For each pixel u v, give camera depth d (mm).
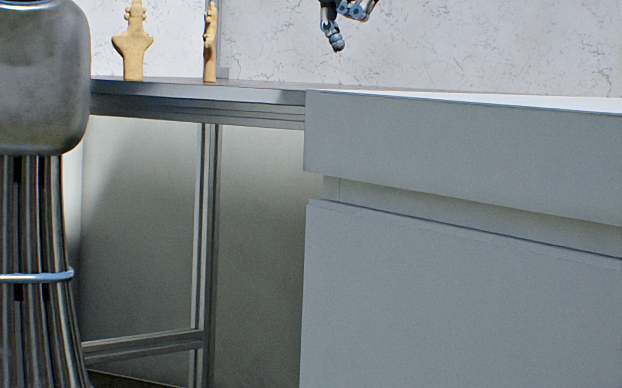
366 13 3036
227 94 3258
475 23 3761
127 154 4767
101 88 3464
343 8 3016
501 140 891
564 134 841
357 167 1030
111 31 3977
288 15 4082
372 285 1017
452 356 937
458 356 932
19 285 3234
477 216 928
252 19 4151
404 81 3883
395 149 989
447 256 942
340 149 1049
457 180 929
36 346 3219
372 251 1017
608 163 810
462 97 1009
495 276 900
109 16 3969
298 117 3180
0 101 3144
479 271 913
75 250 4880
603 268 817
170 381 4701
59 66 3171
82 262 4888
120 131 4780
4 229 3204
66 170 4830
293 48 4076
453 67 3800
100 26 3950
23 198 3212
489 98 1011
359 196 1047
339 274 1054
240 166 4524
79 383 3281
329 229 1066
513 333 884
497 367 898
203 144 4200
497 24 3727
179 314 4673
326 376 1070
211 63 3604
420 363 968
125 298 4792
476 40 3761
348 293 1044
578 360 834
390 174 994
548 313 857
